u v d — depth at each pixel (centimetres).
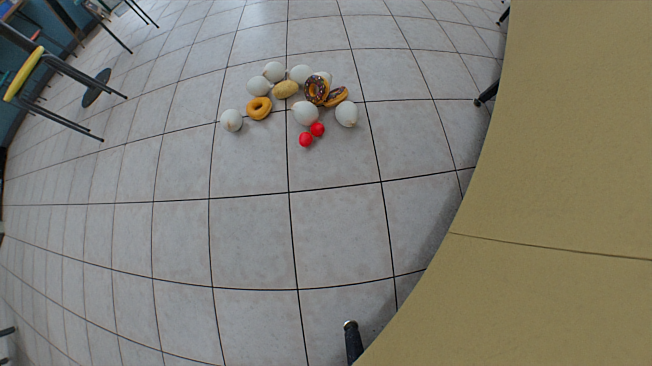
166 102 63.4
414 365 13.6
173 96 64.3
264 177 52.8
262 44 70.4
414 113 58.4
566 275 7.3
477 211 23.2
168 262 44.6
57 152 59.5
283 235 47.9
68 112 69.5
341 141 55.7
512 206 17.1
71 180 53.4
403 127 56.9
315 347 38.1
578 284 6.1
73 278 38.8
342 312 41.3
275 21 75.7
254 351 37.3
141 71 72.0
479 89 62.2
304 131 53.4
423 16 77.1
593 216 7.2
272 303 42.1
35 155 60.4
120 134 59.9
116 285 40.5
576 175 10.2
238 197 51.3
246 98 61.5
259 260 45.8
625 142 6.0
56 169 55.8
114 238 46.0
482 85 63.0
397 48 68.4
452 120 57.6
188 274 43.8
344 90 52.7
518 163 19.6
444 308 16.8
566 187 10.9
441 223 47.6
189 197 51.2
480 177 27.3
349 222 48.7
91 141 60.0
